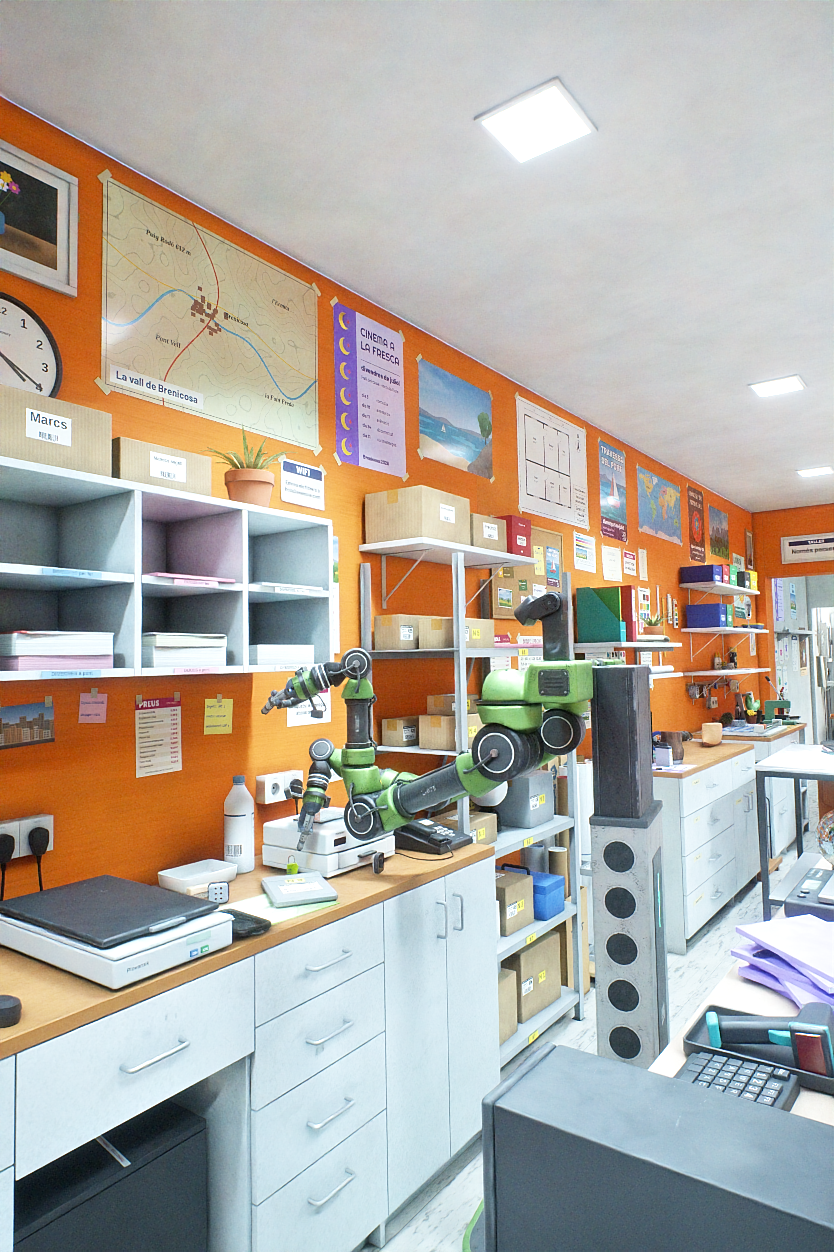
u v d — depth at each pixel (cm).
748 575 664.3
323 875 216.3
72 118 201.7
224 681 240.1
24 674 156.2
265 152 216.6
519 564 347.0
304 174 226.7
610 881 162.1
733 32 177.8
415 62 184.9
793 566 765.8
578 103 199.4
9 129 194.5
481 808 311.3
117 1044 142.9
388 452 311.9
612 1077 52.7
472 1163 234.3
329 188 233.7
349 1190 189.9
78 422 173.2
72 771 199.4
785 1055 107.0
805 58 186.0
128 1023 144.9
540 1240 47.8
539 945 310.7
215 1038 160.4
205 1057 158.2
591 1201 46.0
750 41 180.5
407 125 206.7
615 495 501.5
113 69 185.3
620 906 161.0
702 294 307.4
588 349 360.5
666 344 356.4
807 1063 99.9
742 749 492.0
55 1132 133.0
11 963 160.0
